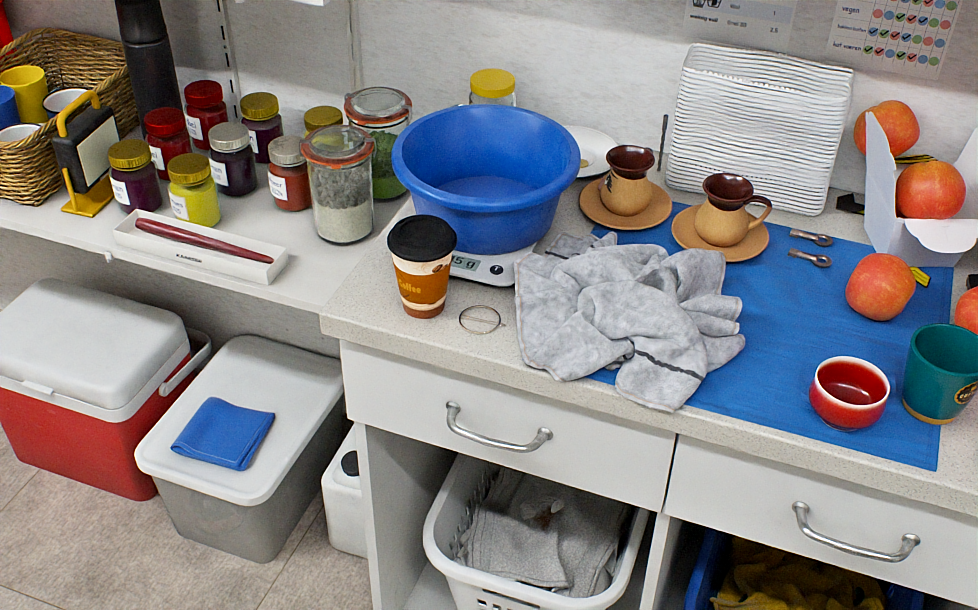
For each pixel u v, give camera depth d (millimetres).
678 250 1441
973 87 1404
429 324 1319
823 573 1804
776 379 1252
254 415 2074
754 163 1574
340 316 1328
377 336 1320
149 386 2108
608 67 1581
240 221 1690
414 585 1971
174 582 2086
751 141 1462
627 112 1616
